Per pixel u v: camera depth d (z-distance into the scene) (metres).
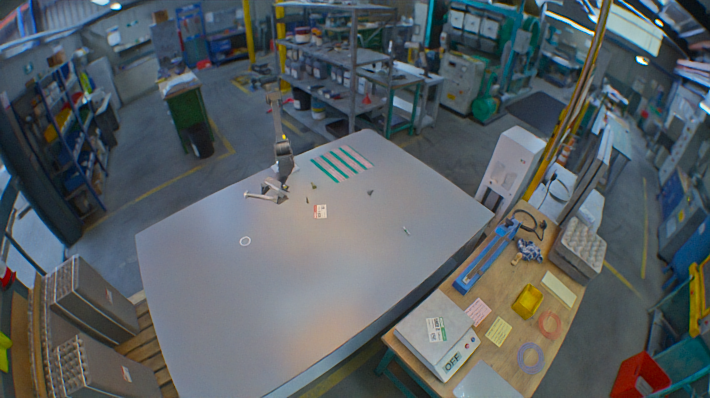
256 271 1.229
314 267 1.262
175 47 3.411
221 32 6.024
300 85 3.289
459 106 4.096
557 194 1.765
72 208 2.182
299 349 0.986
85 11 3.093
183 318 1.022
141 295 1.738
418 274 1.249
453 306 1.015
